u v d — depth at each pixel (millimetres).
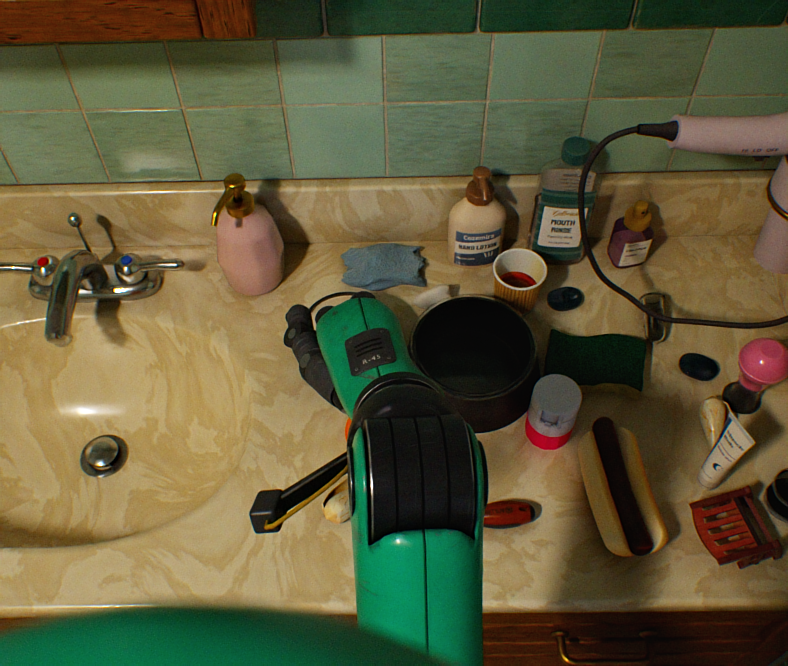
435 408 514
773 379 877
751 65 892
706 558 853
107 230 1079
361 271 1052
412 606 472
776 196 837
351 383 608
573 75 902
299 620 83
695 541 863
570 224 1004
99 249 1107
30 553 874
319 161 1003
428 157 998
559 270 1067
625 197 1032
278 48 874
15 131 964
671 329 1012
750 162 1005
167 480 1061
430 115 946
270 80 907
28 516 1030
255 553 868
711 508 876
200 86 913
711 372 967
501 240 1043
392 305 1043
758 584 837
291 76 903
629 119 952
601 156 997
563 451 924
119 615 82
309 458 928
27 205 1042
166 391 1104
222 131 964
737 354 989
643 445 926
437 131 965
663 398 959
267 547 871
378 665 79
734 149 775
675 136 773
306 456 929
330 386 637
